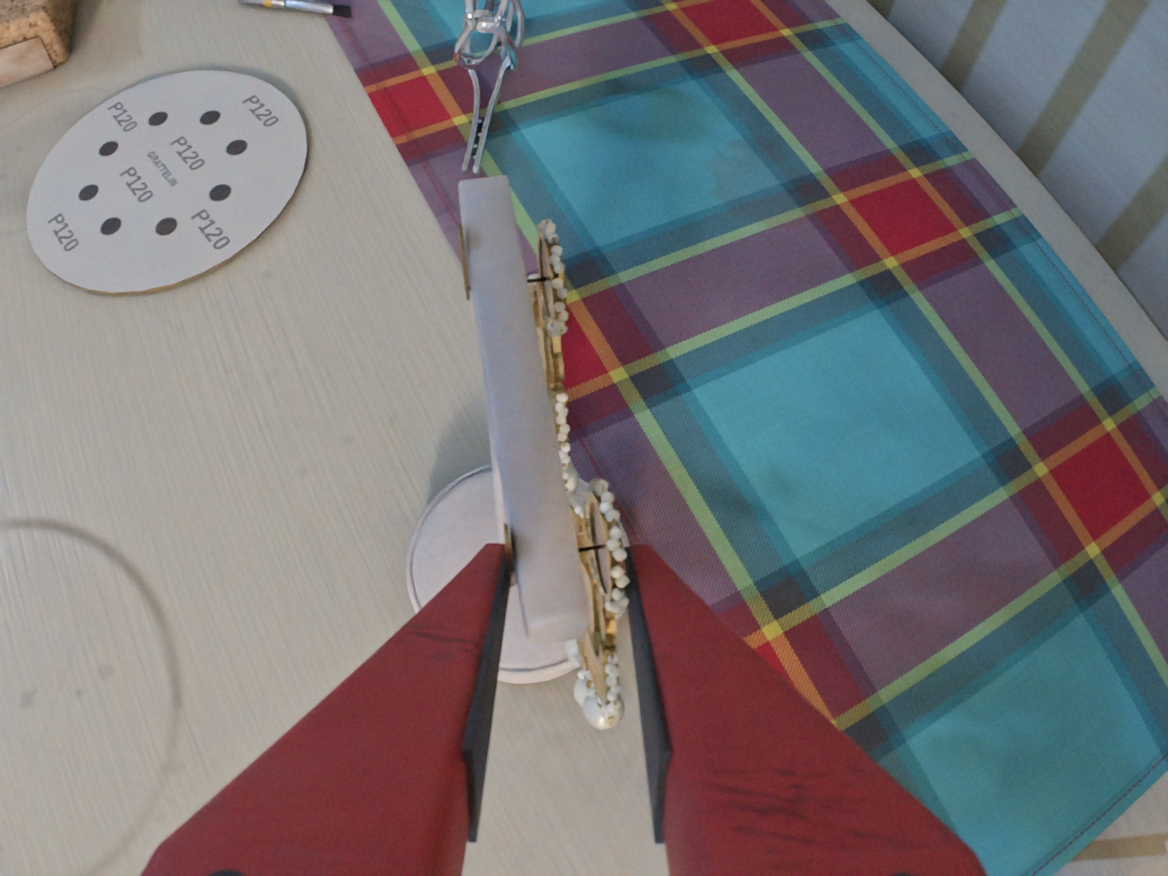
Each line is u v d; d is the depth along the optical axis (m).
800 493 0.287
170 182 0.323
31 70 0.347
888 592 0.274
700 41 0.382
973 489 0.293
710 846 0.078
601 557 0.156
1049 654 0.268
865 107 0.373
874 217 0.343
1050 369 0.318
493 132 0.346
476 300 0.156
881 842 0.076
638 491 0.283
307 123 0.344
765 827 0.080
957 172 0.360
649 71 0.370
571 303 0.312
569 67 0.367
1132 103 0.332
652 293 0.317
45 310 0.297
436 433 0.288
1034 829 0.243
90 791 0.229
